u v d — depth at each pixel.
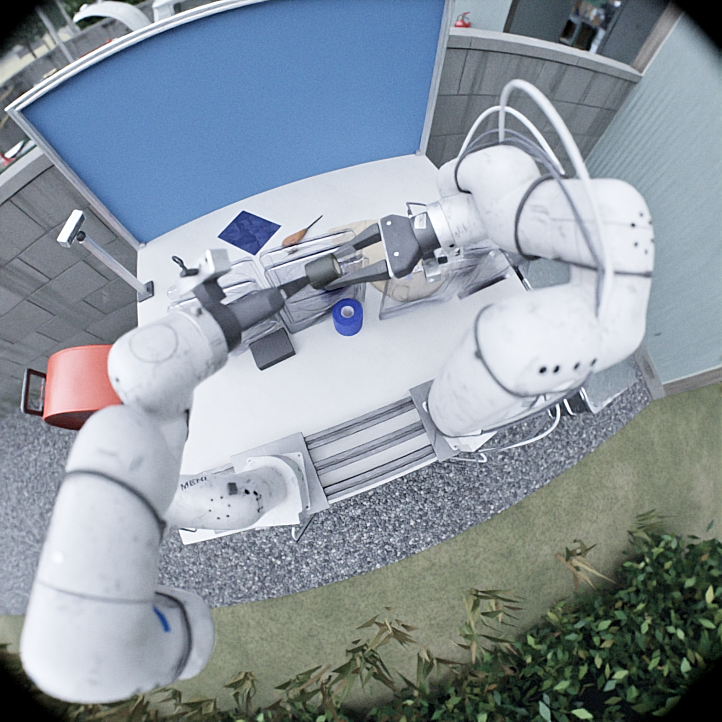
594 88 0.791
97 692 0.062
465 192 0.311
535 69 0.708
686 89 0.561
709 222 0.753
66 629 0.070
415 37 0.513
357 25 0.456
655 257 1.135
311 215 0.842
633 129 0.910
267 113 0.624
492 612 1.012
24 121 0.296
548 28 1.487
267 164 0.787
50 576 0.084
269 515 0.493
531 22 1.443
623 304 0.165
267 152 0.746
